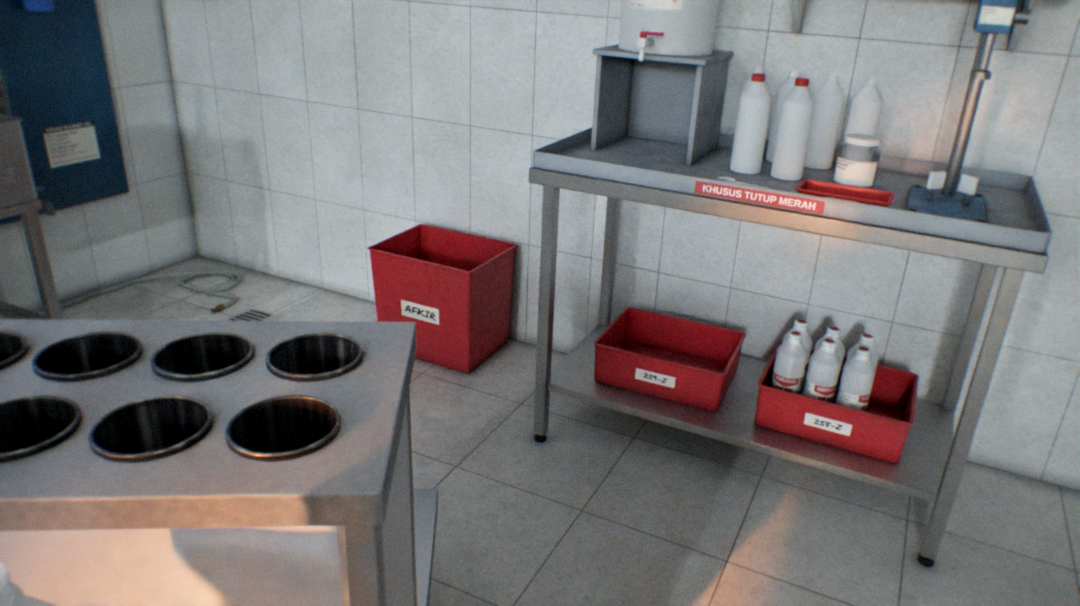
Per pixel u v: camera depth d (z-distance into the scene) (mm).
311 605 836
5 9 2675
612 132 2318
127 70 3142
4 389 902
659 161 2149
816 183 1870
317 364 1069
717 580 1881
